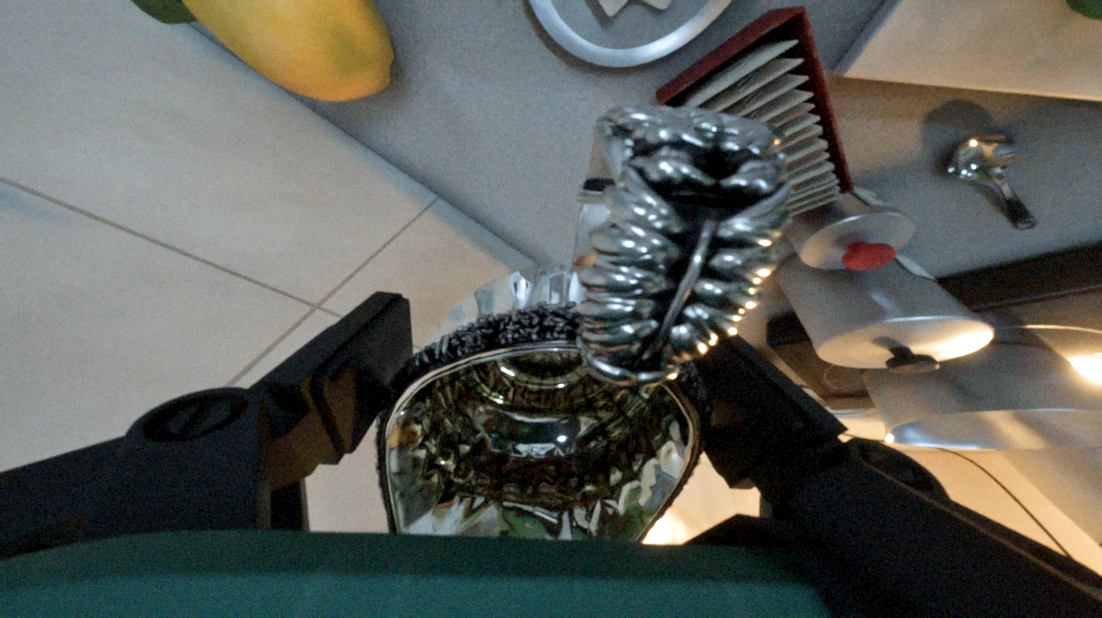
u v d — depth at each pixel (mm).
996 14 152
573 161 263
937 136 209
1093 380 265
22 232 129
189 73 204
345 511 157
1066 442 309
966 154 214
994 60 165
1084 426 301
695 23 177
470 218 333
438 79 226
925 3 152
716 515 393
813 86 171
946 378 301
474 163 279
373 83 194
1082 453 462
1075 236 253
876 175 236
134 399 129
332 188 237
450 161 281
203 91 205
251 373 157
